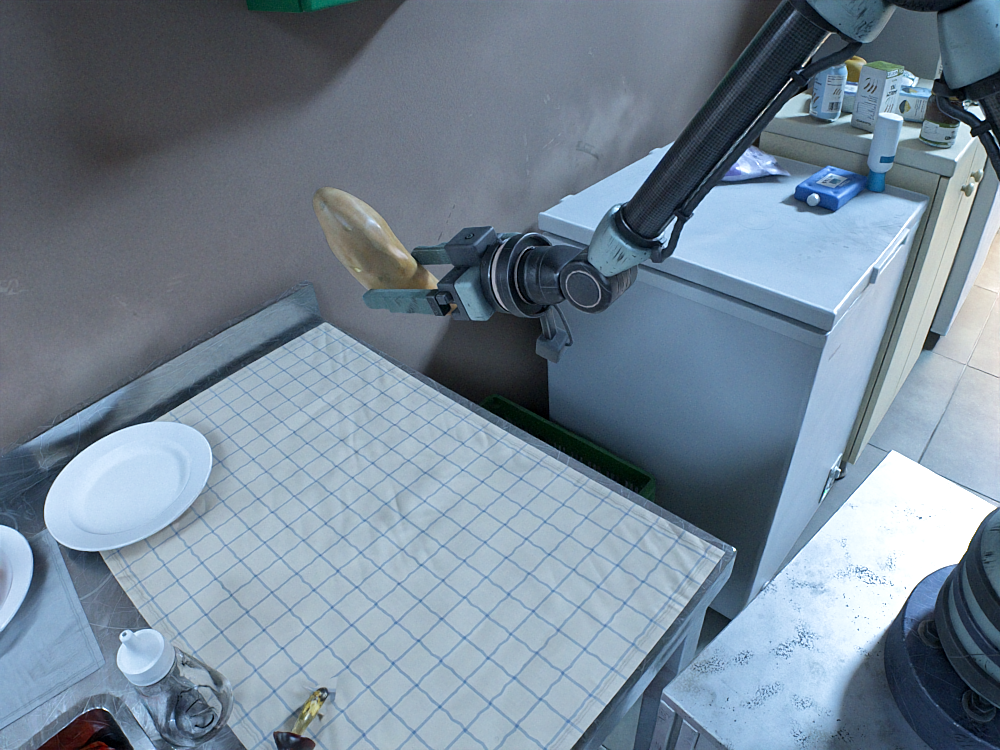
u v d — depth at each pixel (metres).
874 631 0.544
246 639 0.598
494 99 1.157
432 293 0.578
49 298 0.735
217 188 0.846
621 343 1.301
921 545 0.607
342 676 0.567
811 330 1.007
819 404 1.169
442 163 1.127
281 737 0.494
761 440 1.185
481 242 0.558
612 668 0.561
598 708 0.535
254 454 0.789
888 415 2.023
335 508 0.718
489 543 0.672
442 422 0.815
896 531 0.622
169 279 0.845
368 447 0.789
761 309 1.057
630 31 1.366
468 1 1.024
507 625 0.600
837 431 1.472
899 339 1.501
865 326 1.240
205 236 0.860
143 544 0.689
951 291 2.135
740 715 0.500
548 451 0.768
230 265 0.906
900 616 0.511
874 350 1.450
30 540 0.698
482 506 0.710
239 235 0.898
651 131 1.581
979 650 0.423
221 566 0.664
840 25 0.305
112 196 0.747
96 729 0.503
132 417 0.838
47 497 0.717
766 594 0.582
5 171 0.646
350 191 1.009
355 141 0.979
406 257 0.647
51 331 0.751
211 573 0.658
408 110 1.028
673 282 1.137
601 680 0.553
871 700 0.498
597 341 1.344
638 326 1.248
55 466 0.779
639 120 1.524
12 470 0.737
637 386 1.333
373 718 0.537
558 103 1.288
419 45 0.992
